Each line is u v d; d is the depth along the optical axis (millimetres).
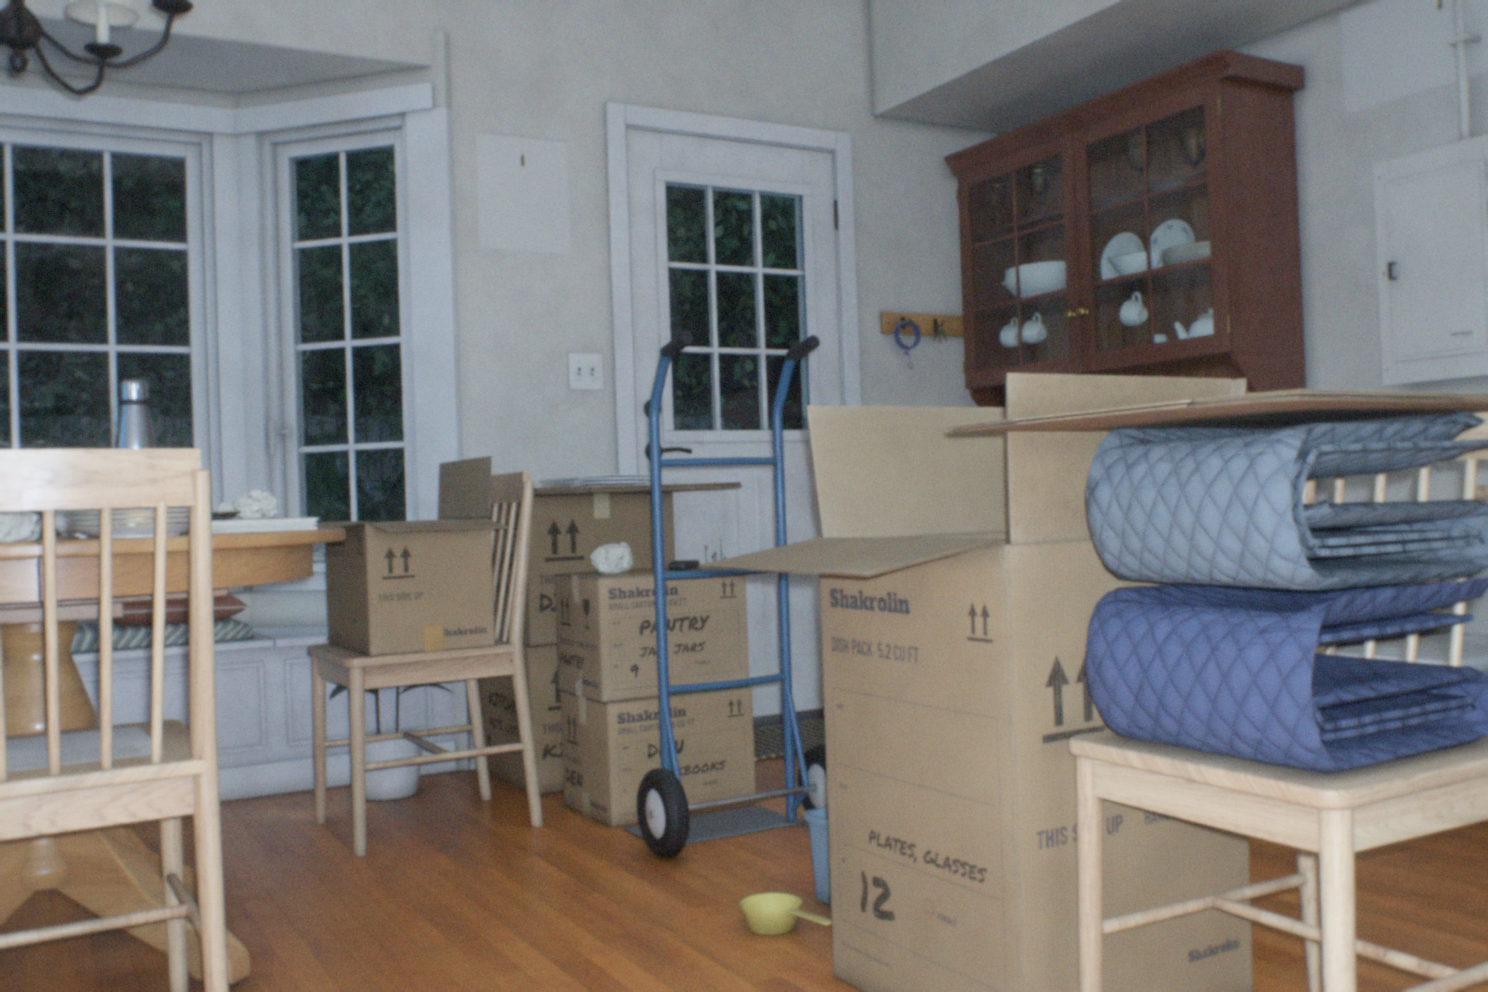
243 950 2204
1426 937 2209
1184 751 1608
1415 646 1745
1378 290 3687
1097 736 1729
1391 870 2600
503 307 4099
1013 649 1752
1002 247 4977
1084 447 1820
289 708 3751
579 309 4226
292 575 2265
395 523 3045
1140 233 4554
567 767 3434
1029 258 5043
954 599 1846
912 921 1952
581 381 4219
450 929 2455
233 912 2602
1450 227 3489
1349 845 1378
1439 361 3535
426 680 3110
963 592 1828
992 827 1788
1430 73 3631
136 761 1788
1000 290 4967
